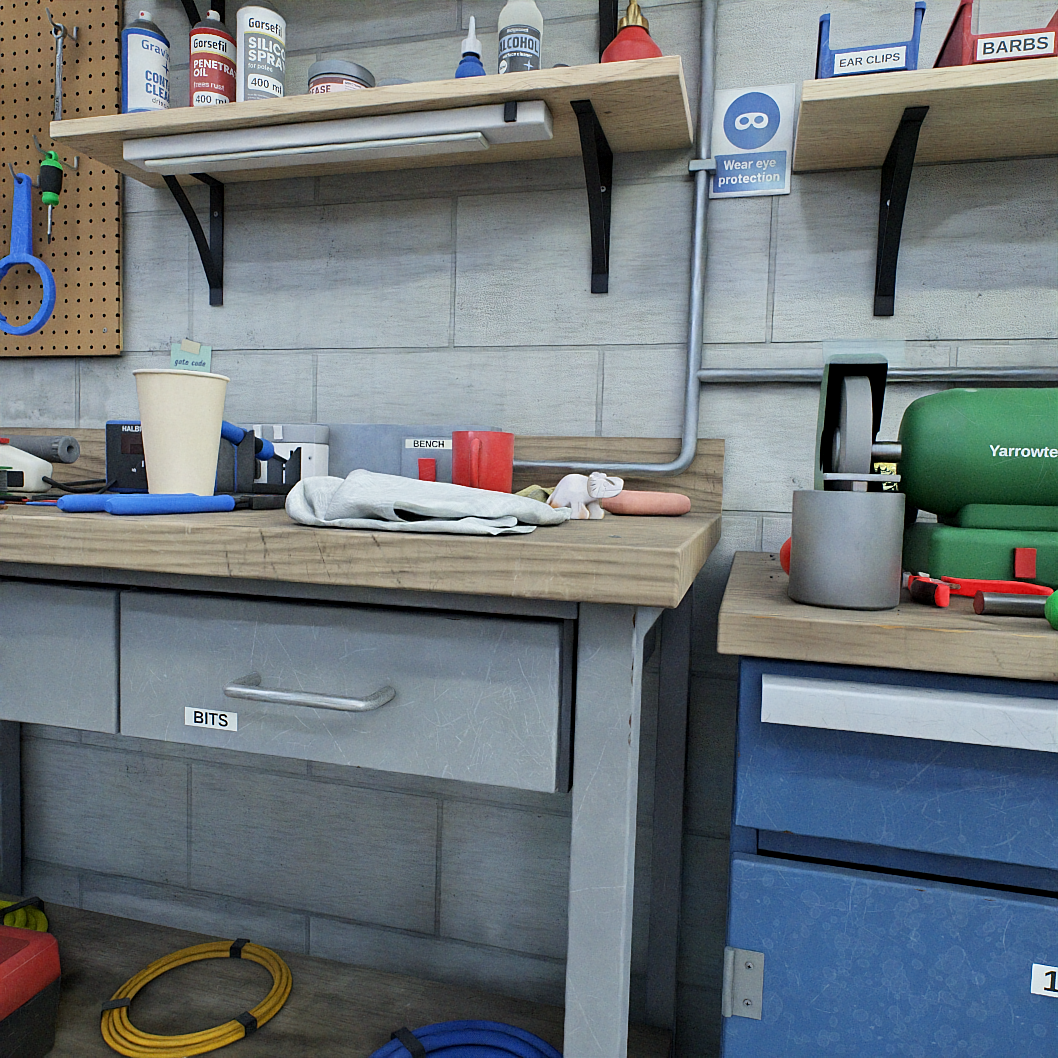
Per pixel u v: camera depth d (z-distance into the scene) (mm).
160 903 1380
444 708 570
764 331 1072
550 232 1140
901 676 546
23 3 1325
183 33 1277
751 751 574
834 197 1040
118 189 1298
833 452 797
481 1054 1015
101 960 1205
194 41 1147
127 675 640
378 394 1223
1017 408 717
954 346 1013
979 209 998
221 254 1275
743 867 580
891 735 549
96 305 1319
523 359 1160
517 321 1160
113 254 1305
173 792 1361
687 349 1086
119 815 1393
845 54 859
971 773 537
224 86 1158
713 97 1069
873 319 1036
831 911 566
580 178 1125
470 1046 1023
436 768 574
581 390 1141
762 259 1068
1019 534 707
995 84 810
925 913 550
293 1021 1084
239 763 1323
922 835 548
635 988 1167
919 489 751
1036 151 964
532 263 1149
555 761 552
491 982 1226
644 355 1115
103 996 1123
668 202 1095
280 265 1254
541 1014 1114
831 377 849
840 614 564
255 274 1267
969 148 962
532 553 495
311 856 1297
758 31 1054
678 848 1077
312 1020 1087
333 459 1169
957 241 1006
